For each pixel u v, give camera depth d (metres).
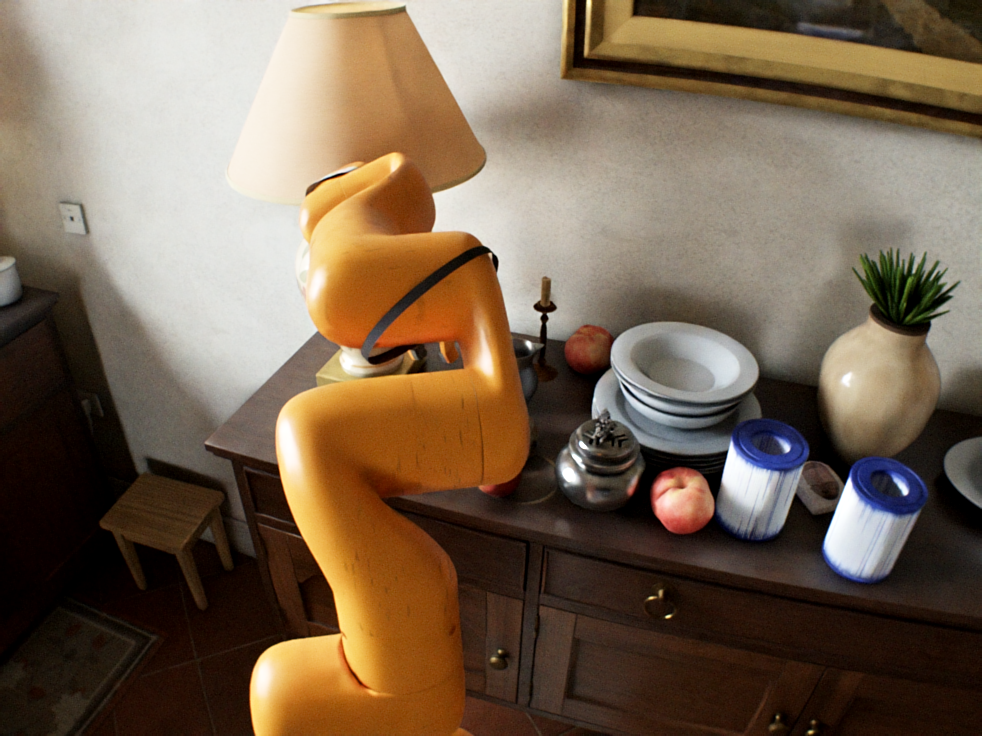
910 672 0.937
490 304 0.519
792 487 0.922
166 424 2.007
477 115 1.261
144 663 1.809
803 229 1.170
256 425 1.180
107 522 1.867
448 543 1.097
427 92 0.980
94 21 1.410
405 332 0.534
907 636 0.905
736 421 1.110
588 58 1.111
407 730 0.471
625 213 1.265
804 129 1.089
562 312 1.406
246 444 1.137
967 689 0.921
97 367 1.993
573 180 1.265
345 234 0.555
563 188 1.279
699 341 1.163
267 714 0.459
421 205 0.693
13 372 1.618
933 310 0.895
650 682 1.132
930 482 1.049
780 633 0.976
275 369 1.740
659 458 1.054
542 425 1.188
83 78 1.495
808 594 0.891
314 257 0.557
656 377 1.114
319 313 0.523
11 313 1.608
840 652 0.959
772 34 1.005
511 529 1.001
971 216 1.056
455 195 1.355
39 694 1.687
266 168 0.956
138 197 1.615
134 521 1.877
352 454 0.465
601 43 1.094
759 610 0.966
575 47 1.107
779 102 1.040
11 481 1.659
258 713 0.463
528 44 1.169
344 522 0.437
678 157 1.184
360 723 0.463
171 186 1.566
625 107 1.171
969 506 0.998
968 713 0.942
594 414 1.159
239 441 1.143
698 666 1.075
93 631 1.882
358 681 0.476
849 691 0.994
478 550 1.083
